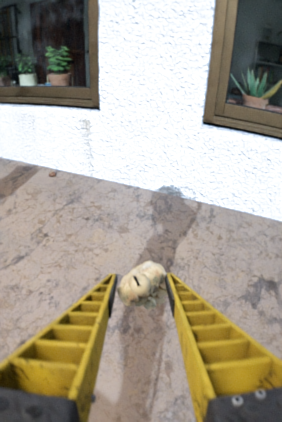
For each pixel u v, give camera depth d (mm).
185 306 115
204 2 718
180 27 794
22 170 990
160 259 625
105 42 913
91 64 993
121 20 845
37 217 744
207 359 78
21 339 431
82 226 719
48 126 1235
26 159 1420
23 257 609
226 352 77
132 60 922
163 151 1089
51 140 1276
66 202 813
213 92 890
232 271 593
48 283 549
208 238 691
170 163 1108
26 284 542
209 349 77
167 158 1099
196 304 115
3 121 1329
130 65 936
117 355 421
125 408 342
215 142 983
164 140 1060
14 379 65
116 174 1243
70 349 78
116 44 905
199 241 681
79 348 78
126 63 936
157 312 501
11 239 660
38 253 624
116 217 758
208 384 57
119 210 787
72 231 700
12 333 438
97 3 839
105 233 699
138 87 975
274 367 63
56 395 66
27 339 432
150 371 397
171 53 858
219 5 712
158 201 833
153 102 988
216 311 103
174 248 658
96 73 1008
